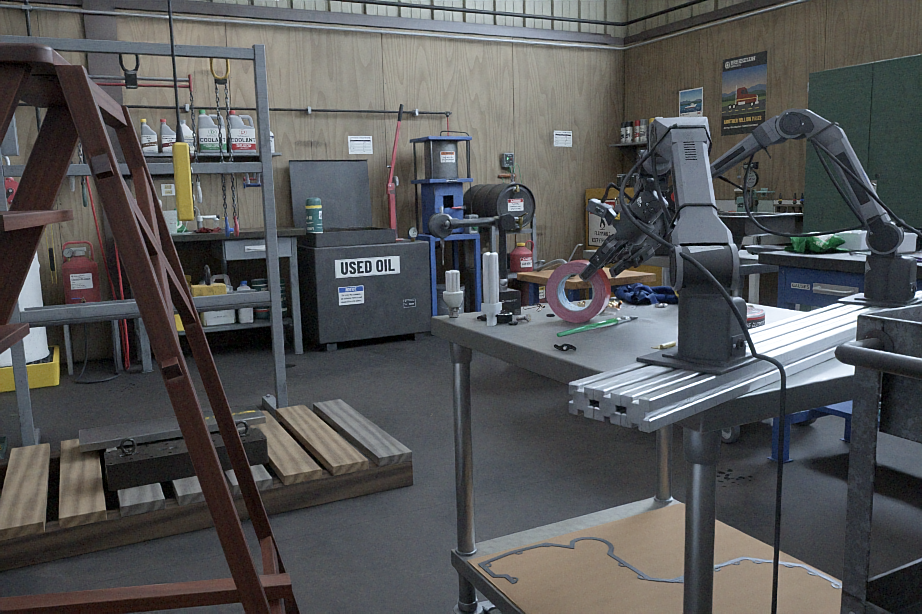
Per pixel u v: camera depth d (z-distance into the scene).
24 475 2.852
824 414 3.261
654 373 0.998
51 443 3.665
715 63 6.264
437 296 6.212
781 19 5.656
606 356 1.290
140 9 5.536
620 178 7.120
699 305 1.023
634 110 7.202
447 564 2.378
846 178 1.502
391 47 6.218
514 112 6.806
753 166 5.540
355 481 2.915
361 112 6.120
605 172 7.336
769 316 1.629
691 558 1.090
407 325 5.877
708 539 1.080
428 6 6.246
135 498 2.607
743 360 1.030
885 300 1.481
